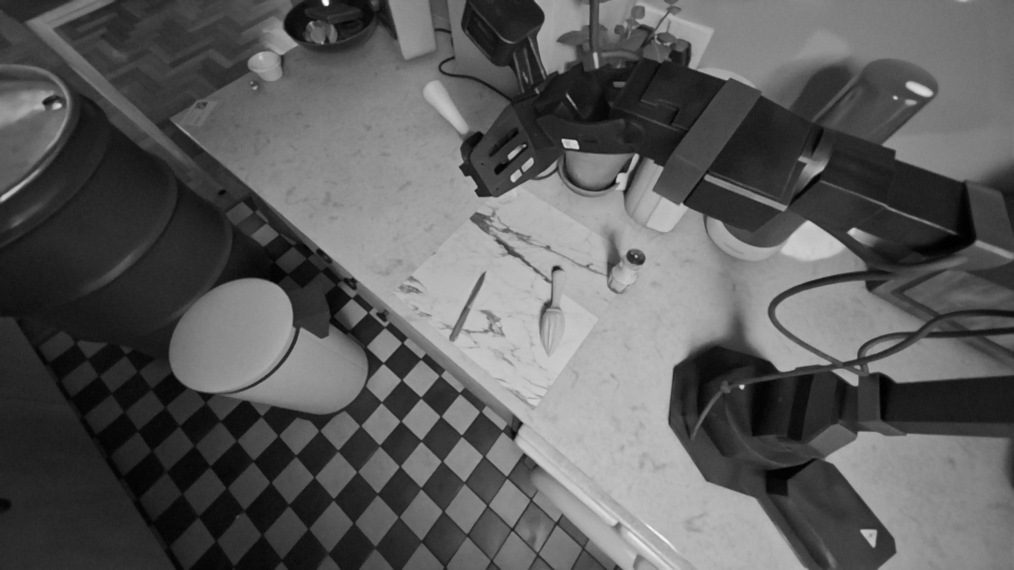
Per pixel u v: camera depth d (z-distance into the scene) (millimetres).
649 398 567
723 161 201
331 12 926
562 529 1228
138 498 1276
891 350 322
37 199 859
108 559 1012
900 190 196
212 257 1338
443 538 1217
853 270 667
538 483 823
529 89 280
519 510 1252
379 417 1391
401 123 849
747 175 197
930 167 552
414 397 1424
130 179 1051
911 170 202
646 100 218
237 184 1921
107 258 1029
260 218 1820
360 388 1411
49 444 1167
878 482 513
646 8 638
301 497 1273
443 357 996
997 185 519
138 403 1420
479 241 699
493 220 721
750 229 220
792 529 480
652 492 509
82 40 2517
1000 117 472
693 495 507
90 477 1178
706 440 531
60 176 887
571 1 505
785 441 413
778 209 194
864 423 351
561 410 559
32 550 898
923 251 198
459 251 689
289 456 1332
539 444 583
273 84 916
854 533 442
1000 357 578
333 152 808
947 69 472
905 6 457
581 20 556
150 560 1098
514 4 257
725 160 201
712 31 602
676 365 590
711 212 225
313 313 975
